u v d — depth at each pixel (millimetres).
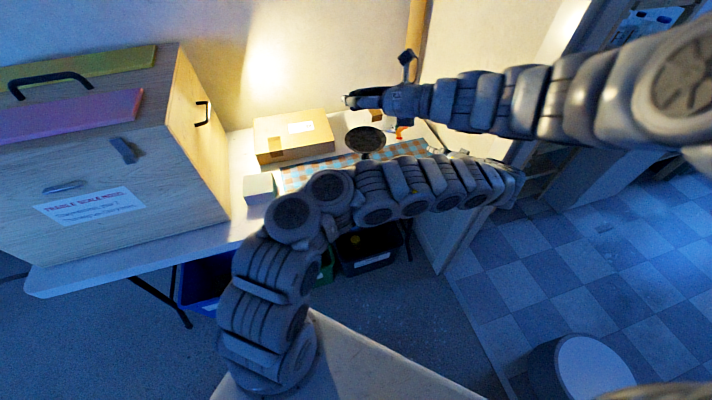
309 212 438
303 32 990
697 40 156
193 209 798
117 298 1459
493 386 1228
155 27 847
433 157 543
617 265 1594
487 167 593
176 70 739
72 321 1384
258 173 958
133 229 780
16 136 537
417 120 1235
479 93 374
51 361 1273
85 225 715
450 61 973
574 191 1674
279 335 391
